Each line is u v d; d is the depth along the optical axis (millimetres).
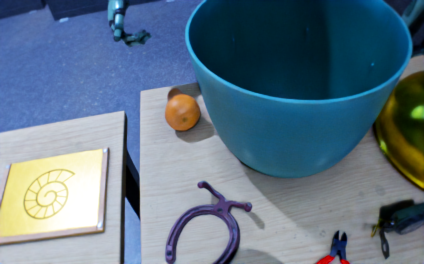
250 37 584
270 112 360
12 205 620
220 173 576
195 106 605
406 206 508
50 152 702
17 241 571
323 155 430
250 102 360
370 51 500
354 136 415
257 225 513
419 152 505
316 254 476
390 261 458
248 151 458
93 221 588
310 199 532
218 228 515
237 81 622
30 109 1802
